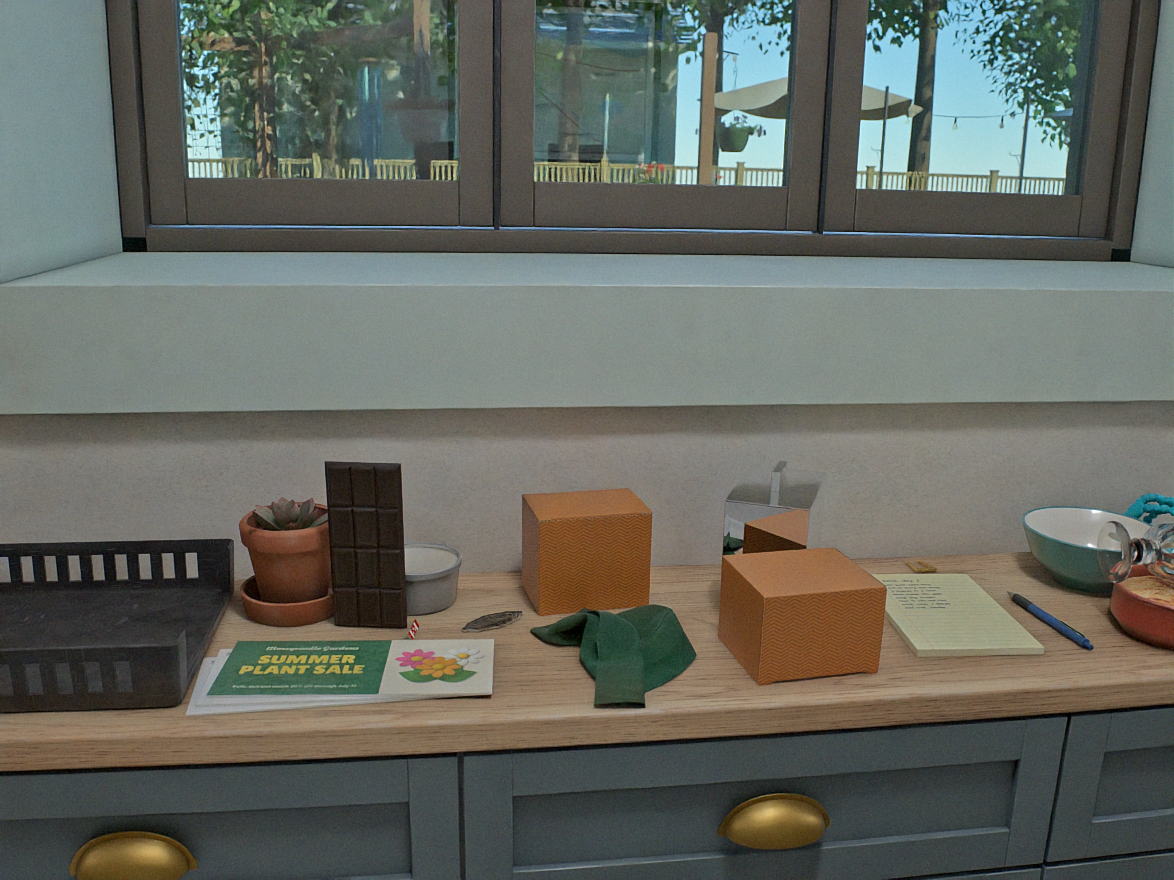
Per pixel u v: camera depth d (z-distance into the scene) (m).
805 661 0.913
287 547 0.986
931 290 1.134
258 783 0.831
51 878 0.836
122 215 1.403
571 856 0.898
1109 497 1.254
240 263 1.261
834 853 0.927
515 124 1.461
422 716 0.846
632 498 1.089
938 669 0.943
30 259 1.087
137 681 0.834
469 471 1.132
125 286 1.016
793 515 1.006
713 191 1.524
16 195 1.049
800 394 1.143
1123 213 1.606
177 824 0.839
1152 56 1.550
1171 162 1.521
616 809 0.892
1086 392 1.192
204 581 1.076
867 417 1.182
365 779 0.843
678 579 1.147
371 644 0.959
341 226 1.524
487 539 1.155
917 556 1.230
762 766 0.893
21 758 0.796
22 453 1.060
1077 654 0.975
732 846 0.919
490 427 1.124
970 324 1.150
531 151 1.473
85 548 1.051
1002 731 0.920
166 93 1.386
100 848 0.817
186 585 1.074
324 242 1.450
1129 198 1.601
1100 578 1.095
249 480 1.101
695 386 1.123
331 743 0.829
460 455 1.127
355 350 1.063
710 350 1.116
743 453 1.172
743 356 1.123
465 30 1.421
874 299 1.127
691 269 1.282
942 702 0.900
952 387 1.166
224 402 1.057
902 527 1.223
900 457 1.200
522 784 0.865
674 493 1.172
